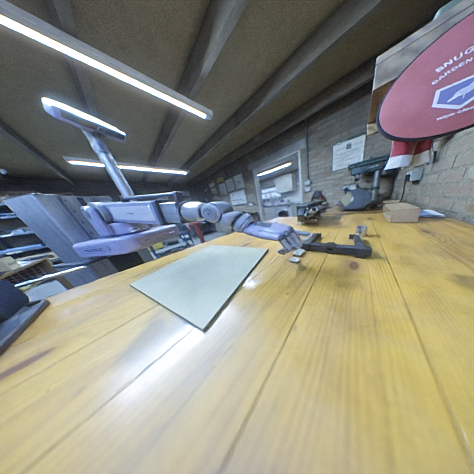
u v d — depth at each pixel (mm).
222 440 83
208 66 762
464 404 83
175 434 88
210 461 77
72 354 157
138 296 258
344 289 196
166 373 124
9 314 231
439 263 224
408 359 108
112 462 81
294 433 82
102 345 163
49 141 1337
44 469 82
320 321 152
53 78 802
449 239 304
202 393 106
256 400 99
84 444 90
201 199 4300
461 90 251
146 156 1947
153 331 172
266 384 106
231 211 301
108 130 535
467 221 399
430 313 143
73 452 87
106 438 91
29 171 1881
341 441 77
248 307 189
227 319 174
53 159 1669
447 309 145
